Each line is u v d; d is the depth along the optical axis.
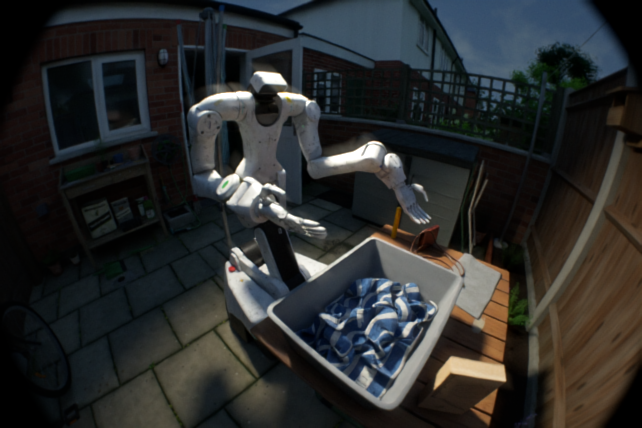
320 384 0.395
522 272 1.615
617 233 0.517
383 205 2.299
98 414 0.565
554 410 0.446
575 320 0.655
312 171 1.016
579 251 0.771
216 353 1.081
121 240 1.975
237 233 2.245
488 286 0.642
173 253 1.865
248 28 2.240
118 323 1.097
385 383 0.388
